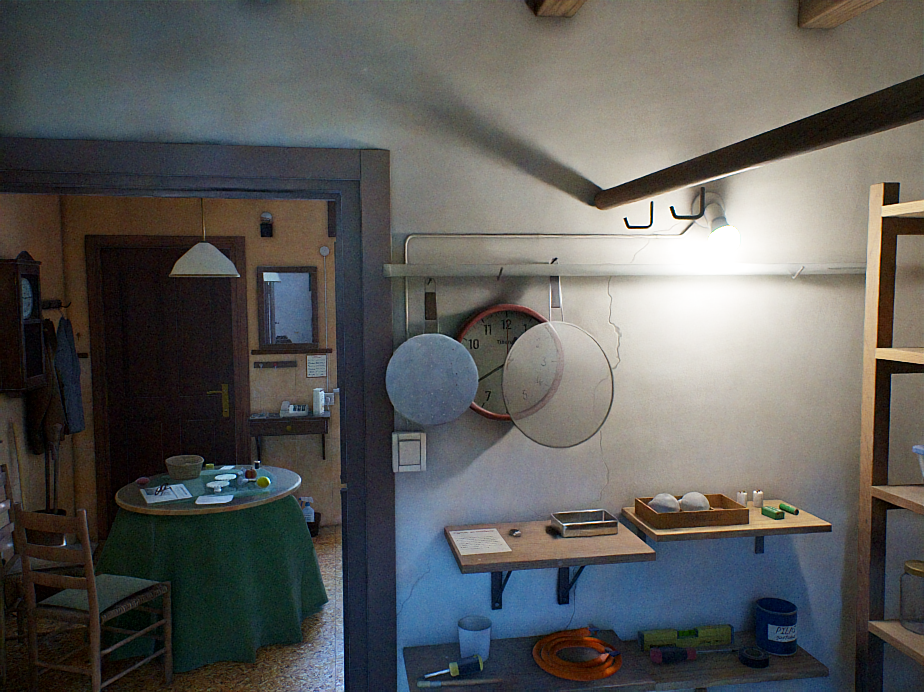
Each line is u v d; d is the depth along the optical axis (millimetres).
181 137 1543
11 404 4314
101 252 5212
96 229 5195
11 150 1482
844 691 1910
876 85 1797
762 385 1808
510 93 1651
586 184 1696
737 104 1742
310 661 3589
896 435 1880
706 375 1782
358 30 1586
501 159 1659
